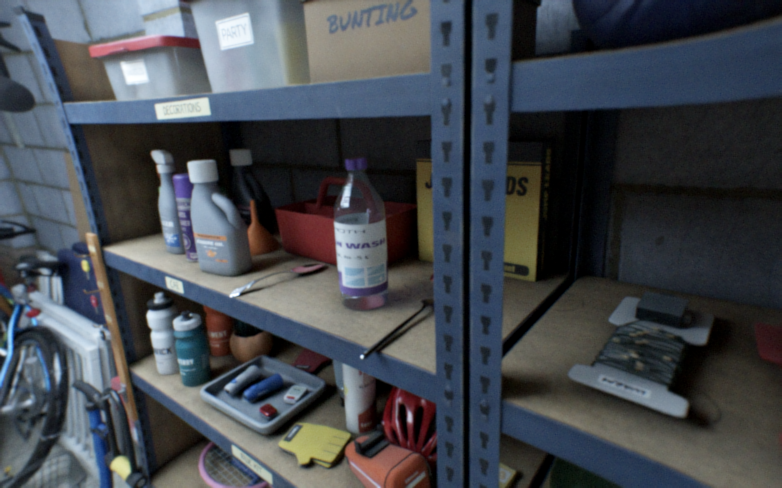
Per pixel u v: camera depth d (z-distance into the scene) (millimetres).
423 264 944
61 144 2405
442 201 484
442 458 580
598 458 448
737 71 317
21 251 3069
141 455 1357
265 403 1079
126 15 1678
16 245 3049
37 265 2186
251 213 1074
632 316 642
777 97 653
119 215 1225
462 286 495
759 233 694
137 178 1248
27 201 2989
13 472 2230
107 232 1202
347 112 540
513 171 799
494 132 428
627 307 670
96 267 1179
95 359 1980
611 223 812
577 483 572
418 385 578
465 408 545
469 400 550
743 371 547
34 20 1059
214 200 908
